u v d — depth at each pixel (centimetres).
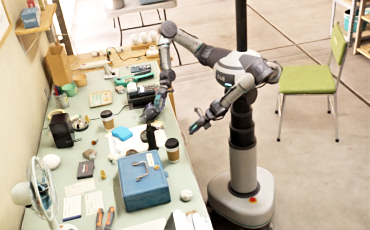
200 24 544.9
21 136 178.4
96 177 172.8
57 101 225.3
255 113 339.1
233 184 221.8
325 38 456.1
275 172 273.3
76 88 241.0
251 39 478.7
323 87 274.9
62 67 245.2
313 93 277.2
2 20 181.2
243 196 220.4
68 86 244.4
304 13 533.6
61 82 250.5
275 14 543.7
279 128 296.1
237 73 175.6
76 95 241.4
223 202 220.1
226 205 218.8
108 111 199.5
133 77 245.8
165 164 174.8
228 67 177.5
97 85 249.8
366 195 246.3
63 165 182.9
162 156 180.0
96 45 522.4
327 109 331.7
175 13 599.2
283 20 520.5
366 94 344.5
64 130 189.1
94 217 152.5
